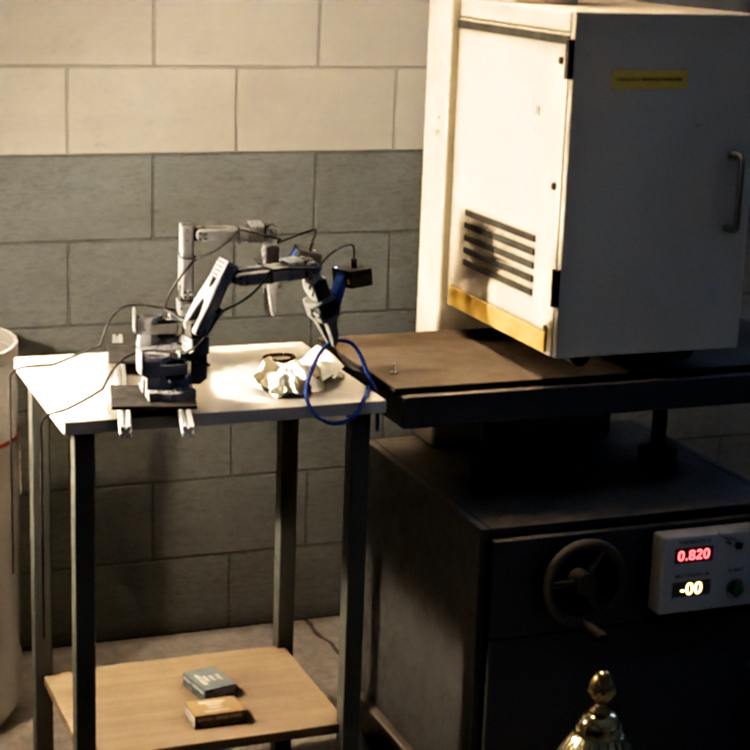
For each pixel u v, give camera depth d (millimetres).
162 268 4229
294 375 3250
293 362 3249
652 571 3457
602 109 3219
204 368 3113
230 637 4468
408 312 4494
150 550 4396
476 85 3563
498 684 3409
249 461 4435
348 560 3313
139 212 4175
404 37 4309
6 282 4100
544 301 3337
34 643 3558
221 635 4478
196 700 3493
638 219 3303
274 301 3390
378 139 4350
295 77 4234
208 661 3679
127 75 4085
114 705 3458
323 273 4383
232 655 3713
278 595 3729
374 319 4464
